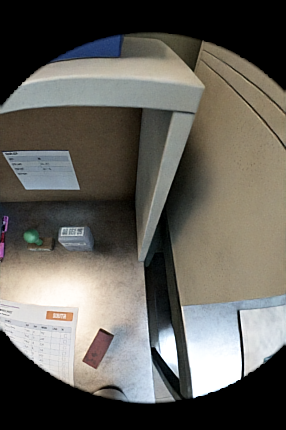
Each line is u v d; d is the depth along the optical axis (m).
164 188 0.161
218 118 0.173
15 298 0.324
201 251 0.226
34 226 0.417
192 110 0.096
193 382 0.243
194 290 0.249
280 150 0.100
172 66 0.096
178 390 0.366
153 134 0.165
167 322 0.826
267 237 0.115
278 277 0.104
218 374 0.252
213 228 0.194
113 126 0.288
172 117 0.100
